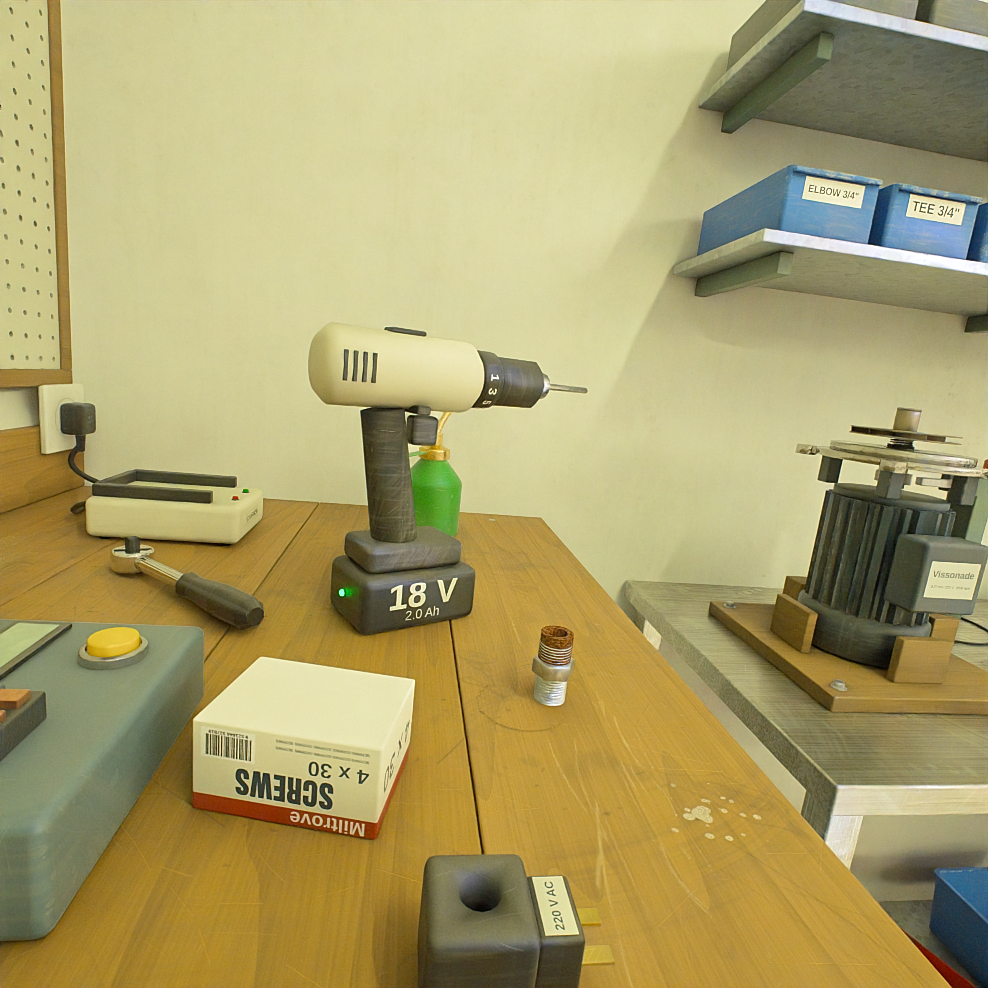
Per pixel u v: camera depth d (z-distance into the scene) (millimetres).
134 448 823
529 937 176
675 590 931
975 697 626
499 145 806
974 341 961
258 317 810
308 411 844
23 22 616
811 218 662
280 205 785
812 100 775
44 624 300
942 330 949
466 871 197
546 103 803
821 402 947
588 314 869
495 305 848
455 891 189
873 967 216
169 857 232
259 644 412
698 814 287
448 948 172
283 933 206
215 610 427
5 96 599
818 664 668
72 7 710
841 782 485
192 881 223
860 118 808
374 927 212
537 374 501
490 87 789
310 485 866
